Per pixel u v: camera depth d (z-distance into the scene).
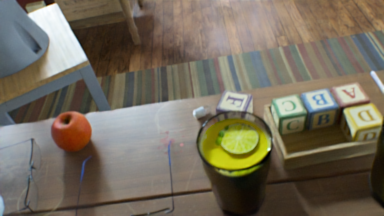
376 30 1.859
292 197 0.452
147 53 2.053
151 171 0.518
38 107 1.855
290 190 0.460
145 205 0.479
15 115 1.839
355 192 0.443
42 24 1.046
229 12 2.226
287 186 0.465
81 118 0.549
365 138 0.467
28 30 0.896
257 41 1.961
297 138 0.510
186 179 0.498
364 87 0.567
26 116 1.819
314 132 0.512
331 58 1.753
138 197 0.490
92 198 0.501
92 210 0.487
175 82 1.818
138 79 1.886
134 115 0.608
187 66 1.897
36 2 1.976
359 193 0.442
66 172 0.542
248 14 2.174
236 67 1.824
